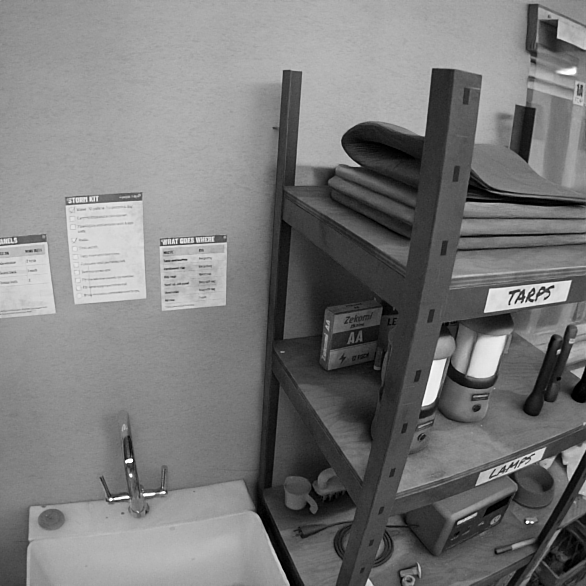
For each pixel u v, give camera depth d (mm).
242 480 1206
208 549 1114
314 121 893
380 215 657
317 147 917
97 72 729
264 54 808
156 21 724
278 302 970
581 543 1663
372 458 607
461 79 398
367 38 853
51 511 1001
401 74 906
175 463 1124
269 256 981
